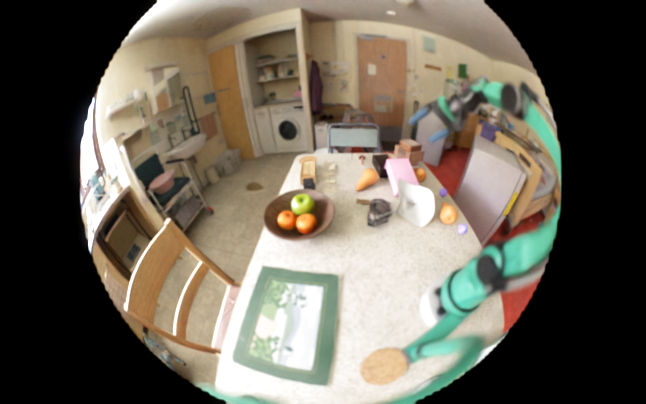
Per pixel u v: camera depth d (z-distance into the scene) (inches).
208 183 86.97
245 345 7.99
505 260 4.05
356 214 21.36
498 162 23.44
